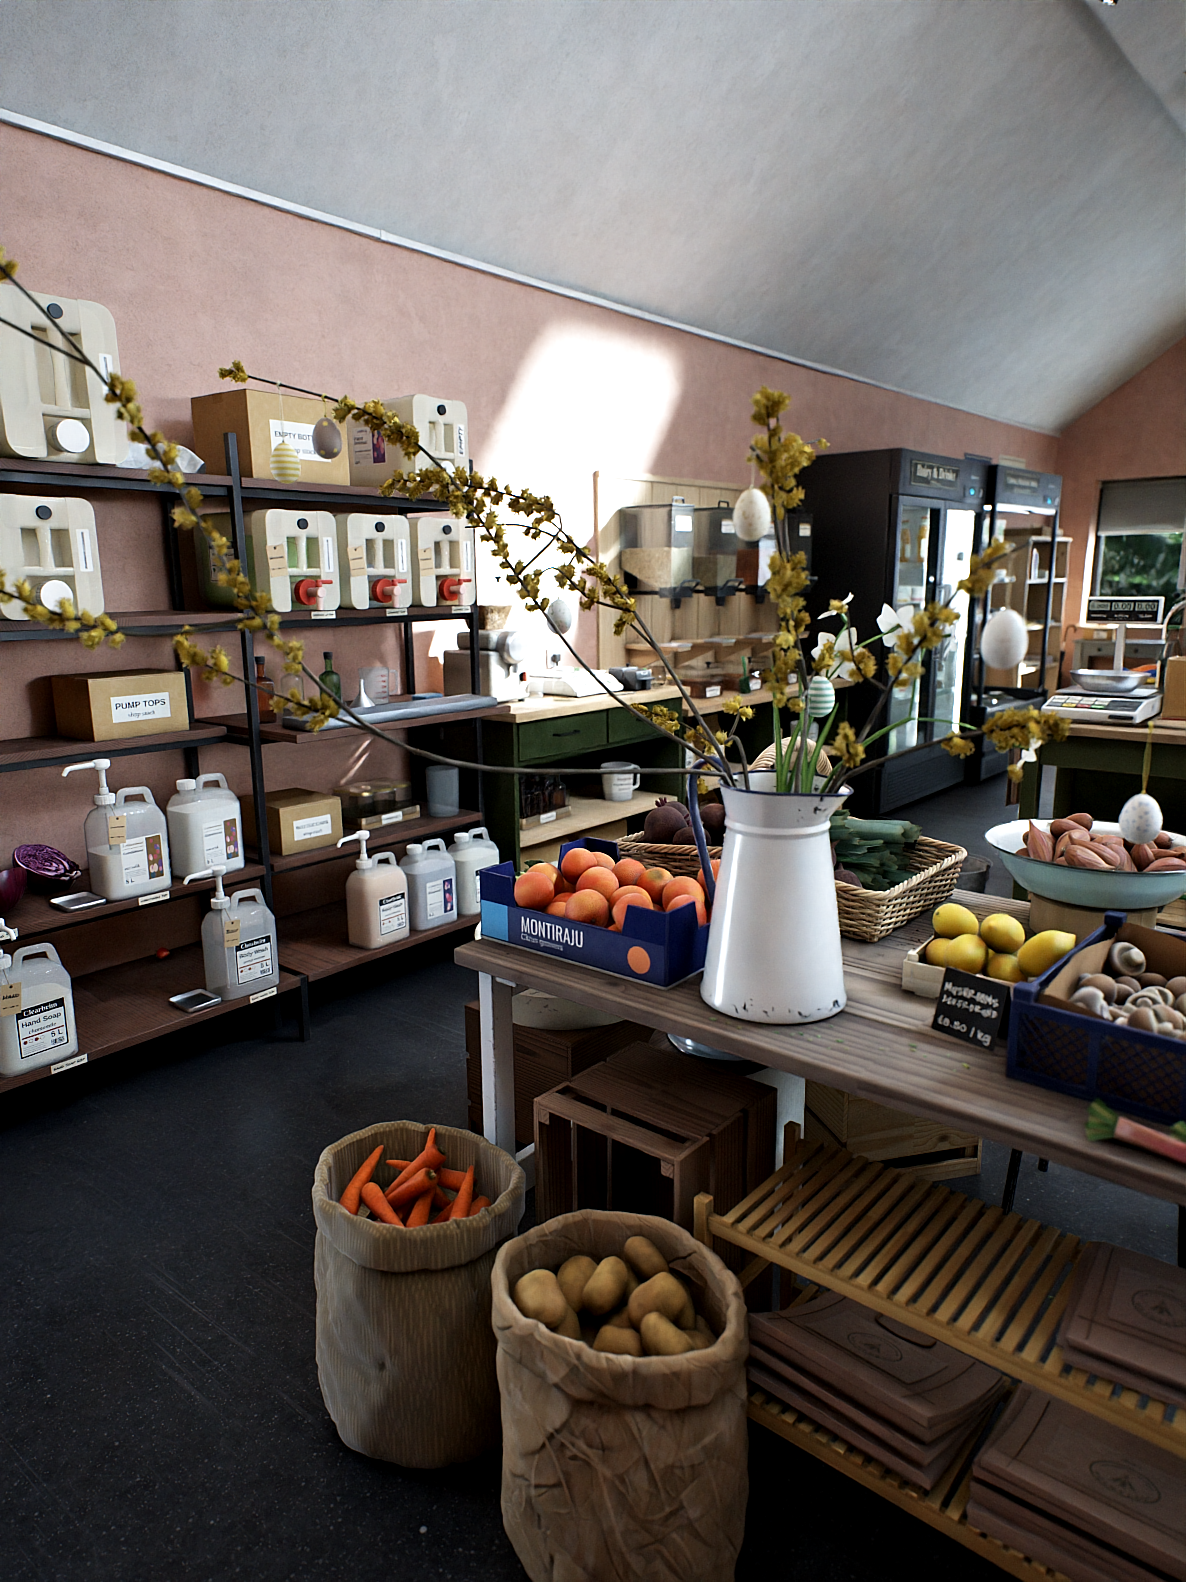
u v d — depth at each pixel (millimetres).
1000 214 5585
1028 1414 1514
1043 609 9170
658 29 3503
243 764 3520
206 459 3124
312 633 3663
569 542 1765
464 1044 3162
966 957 1562
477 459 4152
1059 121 5098
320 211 3490
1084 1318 1303
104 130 2932
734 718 5375
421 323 3863
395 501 3410
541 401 4386
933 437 7413
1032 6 4297
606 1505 1345
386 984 3629
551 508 1756
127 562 3142
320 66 3058
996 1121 1246
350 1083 2930
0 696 2921
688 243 4539
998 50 4428
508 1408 1472
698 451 5284
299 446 3105
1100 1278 1374
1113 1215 2326
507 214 3891
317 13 2924
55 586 2551
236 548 2982
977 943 1576
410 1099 2837
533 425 4368
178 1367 1905
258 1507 1625
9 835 2984
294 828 3283
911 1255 1468
